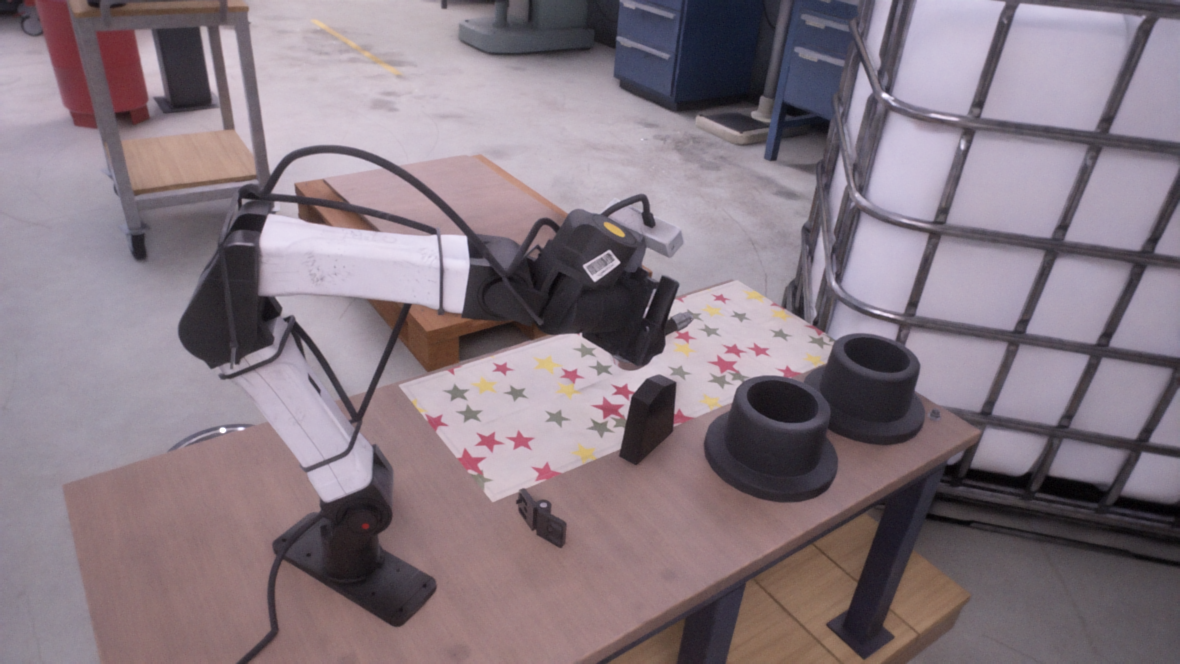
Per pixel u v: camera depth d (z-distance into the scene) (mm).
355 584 904
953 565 1816
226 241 674
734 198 3611
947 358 1734
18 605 1559
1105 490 1870
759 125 4375
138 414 2066
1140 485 1795
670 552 994
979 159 1518
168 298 2556
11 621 1528
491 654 855
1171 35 1395
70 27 3557
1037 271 1589
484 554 971
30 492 1811
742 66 4802
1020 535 1896
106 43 3647
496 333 2513
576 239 746
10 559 1650
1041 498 1850
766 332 1460
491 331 2521
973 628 1670
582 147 4055
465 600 912
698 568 976
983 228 1560
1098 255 1526
